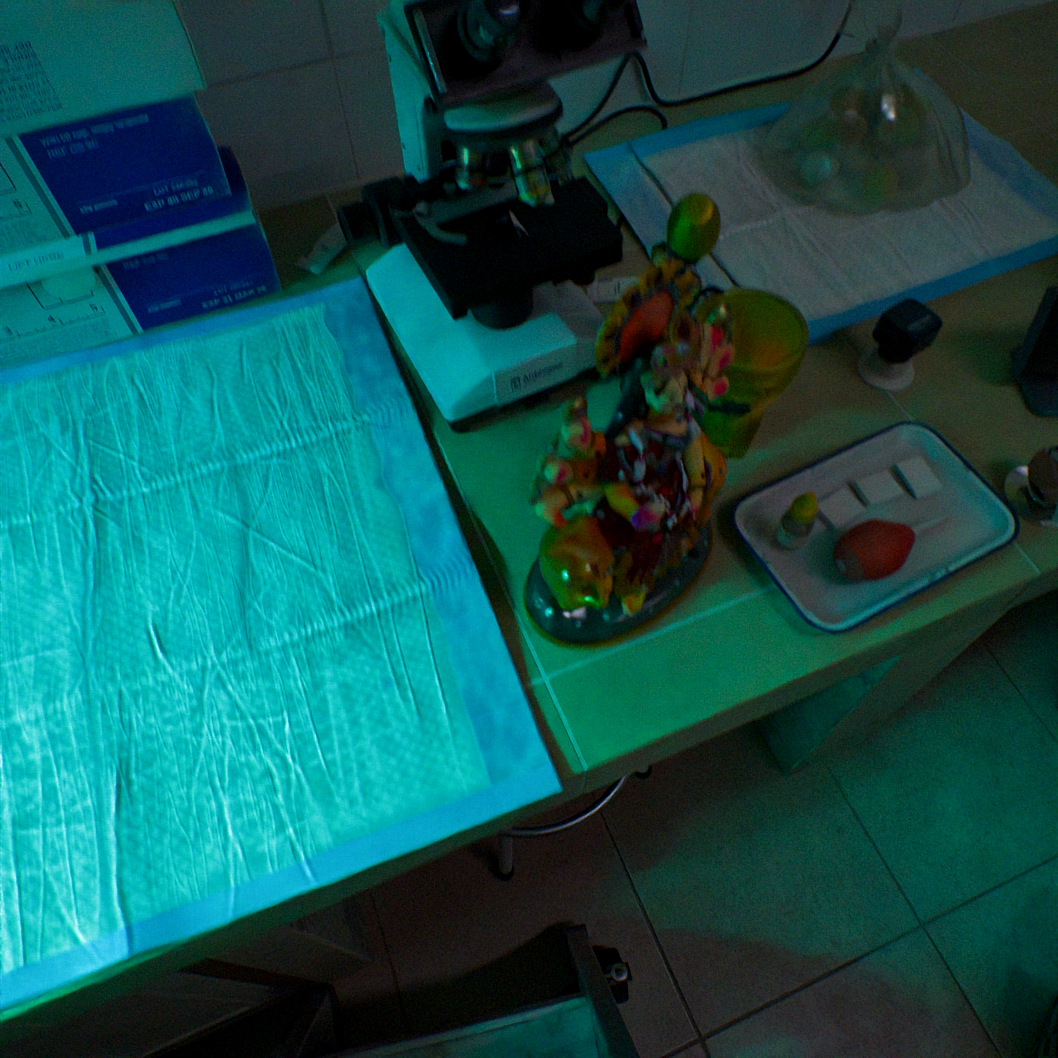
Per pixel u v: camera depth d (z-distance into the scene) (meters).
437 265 0.605
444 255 0.611
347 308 0.823
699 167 0.922
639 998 1.281
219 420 0.751
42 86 0.632
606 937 1.326
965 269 0.841
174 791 0.580
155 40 0.636
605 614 0.624
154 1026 0.998
